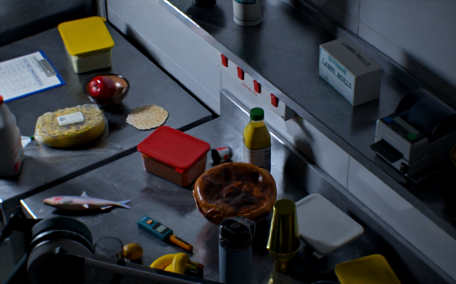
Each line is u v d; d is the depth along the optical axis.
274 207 2.753
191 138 3.184
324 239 2.835
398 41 2.545
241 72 3.147
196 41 3.405
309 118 2.494
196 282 2.049
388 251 2.877
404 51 2.540
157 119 3.400
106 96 3.402
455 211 2.214
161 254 2.933
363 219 2.925
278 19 2.801
